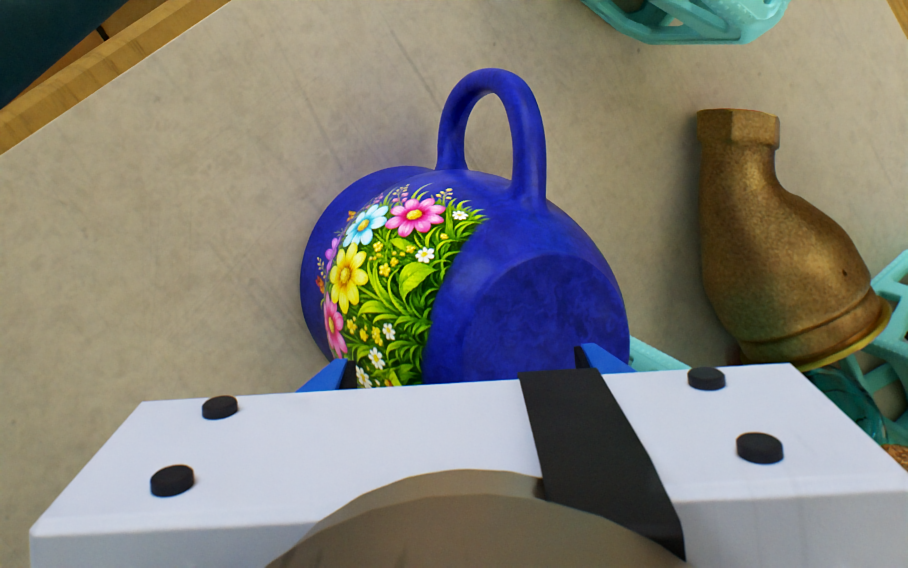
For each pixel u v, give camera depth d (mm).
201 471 121
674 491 107
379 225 294
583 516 90
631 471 102
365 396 144
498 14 394
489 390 142
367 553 84
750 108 447
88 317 321
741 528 106
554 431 116
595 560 82
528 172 286
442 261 263
